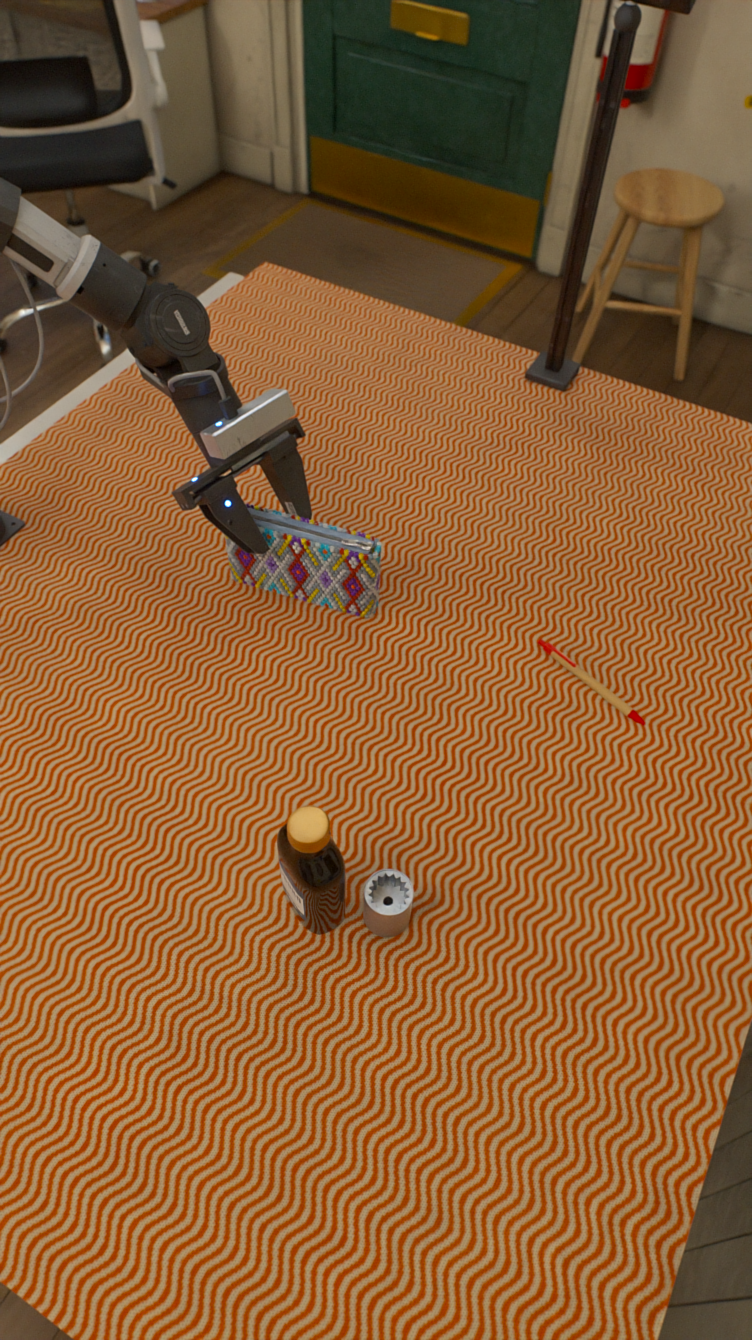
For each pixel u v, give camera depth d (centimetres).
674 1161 64.0
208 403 82.0
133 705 86.7
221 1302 58.0
